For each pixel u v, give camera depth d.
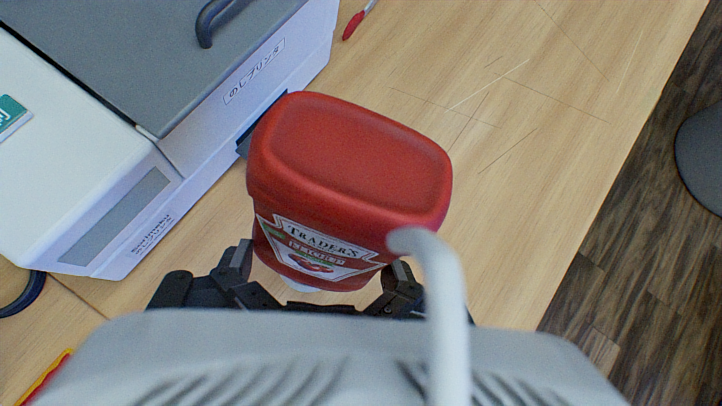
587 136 0.483
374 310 0.170
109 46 0.249
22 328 0.332
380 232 0.148
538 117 0.478
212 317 0.062
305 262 0.218
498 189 0.443
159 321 0.060
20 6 0.246
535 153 0.464
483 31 0.497
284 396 0.052
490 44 0.493
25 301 0.328
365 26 0.468
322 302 0.379
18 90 0.240
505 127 0.466
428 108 0.454
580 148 0.477
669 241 1.469
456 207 0.429
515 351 0.066
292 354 0.057
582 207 0.456
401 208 0.146
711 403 1.332
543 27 0.515
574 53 0.513
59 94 0.244
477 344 0.066
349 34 0.447
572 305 1.337
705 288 1.444
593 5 0.541
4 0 0.245
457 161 0.443
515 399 0.059
